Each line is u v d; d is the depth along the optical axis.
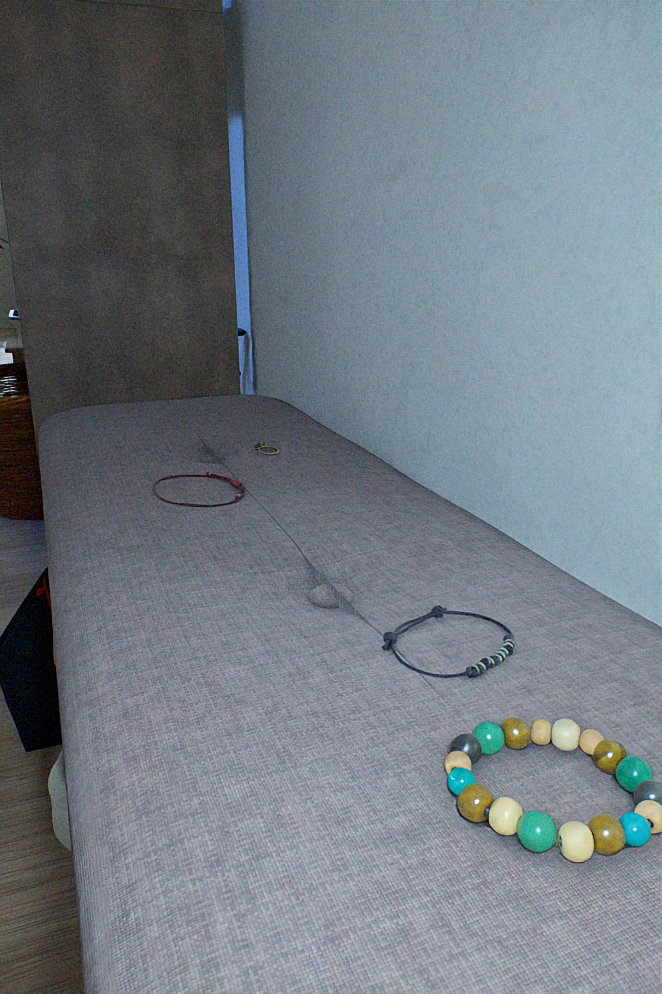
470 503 0.604
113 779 0.269
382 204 0.681
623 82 0.397
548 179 0.464
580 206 0.441
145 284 1.044
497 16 0.489
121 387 1.074
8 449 1.742
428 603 0.392
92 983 0.206
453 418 0.612
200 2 0.963
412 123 0.612
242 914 0.209
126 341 1.057
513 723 0.271
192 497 0.559
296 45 0.826
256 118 0.992
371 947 0.198
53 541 0.505
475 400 0.577
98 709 0.310
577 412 0.468
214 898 0.215
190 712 0.299
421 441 0.670
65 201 0.975
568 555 0.494
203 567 0.439
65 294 1.010
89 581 0.428
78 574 0.440
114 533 0.490
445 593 0.403
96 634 0.369
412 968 0.192
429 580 0.421
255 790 0.256
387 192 0.669
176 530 0.493
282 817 0.244
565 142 0.446
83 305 1.022
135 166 0.994
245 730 0.287
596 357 0.445
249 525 0.501
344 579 0.440
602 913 0.207
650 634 0.357
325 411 0.889
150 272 1.041
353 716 0.295
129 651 0.348
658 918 0.206
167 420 0.790
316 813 0.245
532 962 0.194
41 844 0.842
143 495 0.564
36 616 0.951
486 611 0.380
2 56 0.902
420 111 0.597
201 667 0.331
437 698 0.305
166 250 1.040
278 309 1.007
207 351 1.104
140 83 0.966
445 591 0.406
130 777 0.268
